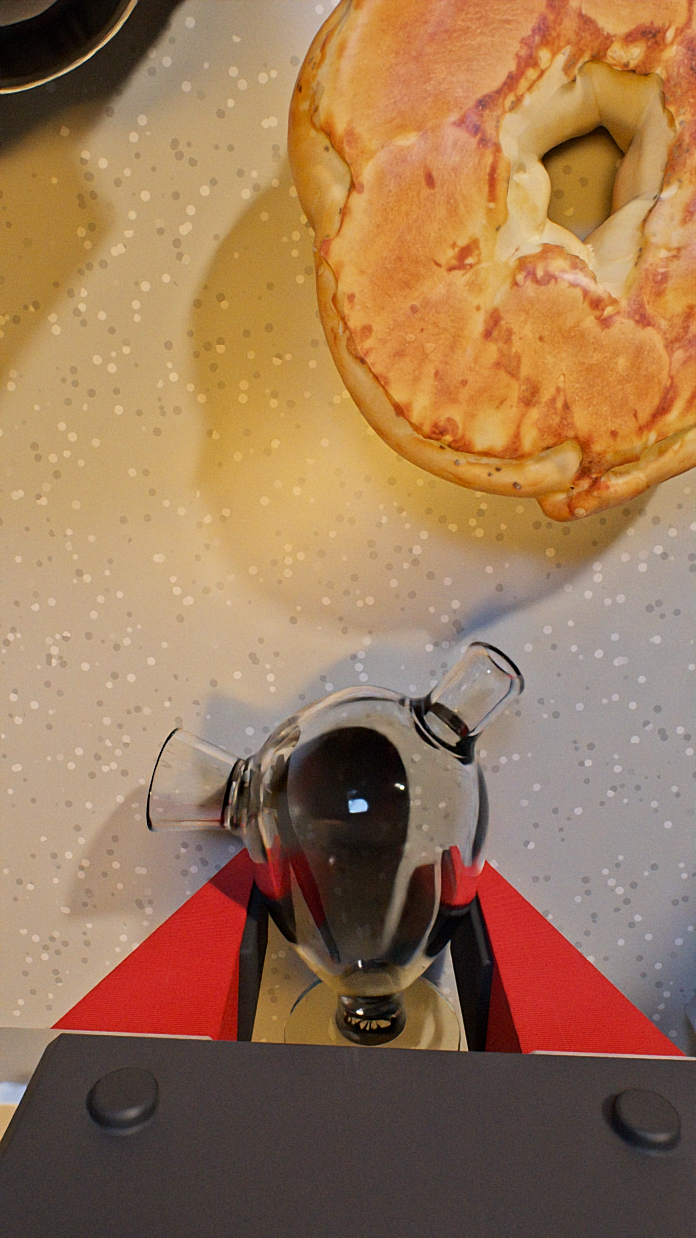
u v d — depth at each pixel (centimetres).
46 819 17.4
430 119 11.5
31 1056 10.0
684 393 12.1
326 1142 7.4
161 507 15.8
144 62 14.2
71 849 17.5
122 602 16.2
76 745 17.0
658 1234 6.7
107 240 14.8
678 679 15.9
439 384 12.3
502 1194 7.0
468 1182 7.1
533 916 14.3
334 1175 7.1
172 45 14.1
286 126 14.2
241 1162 7.2
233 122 14.3
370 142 11.6
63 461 15.7
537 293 11.9
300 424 15.3
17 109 14.4
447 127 11.6
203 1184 6.9
